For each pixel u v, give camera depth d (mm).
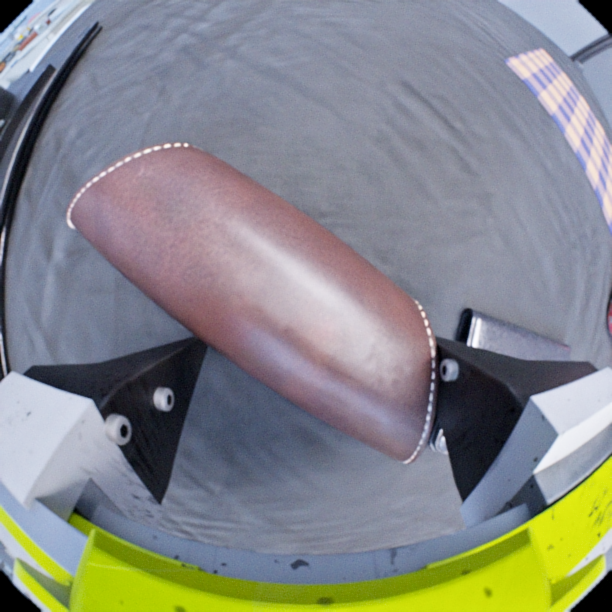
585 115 128
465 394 60
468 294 129
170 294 75
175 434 68
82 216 71
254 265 71
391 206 125
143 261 72
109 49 104
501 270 130
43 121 105
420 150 124
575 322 137
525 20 116
